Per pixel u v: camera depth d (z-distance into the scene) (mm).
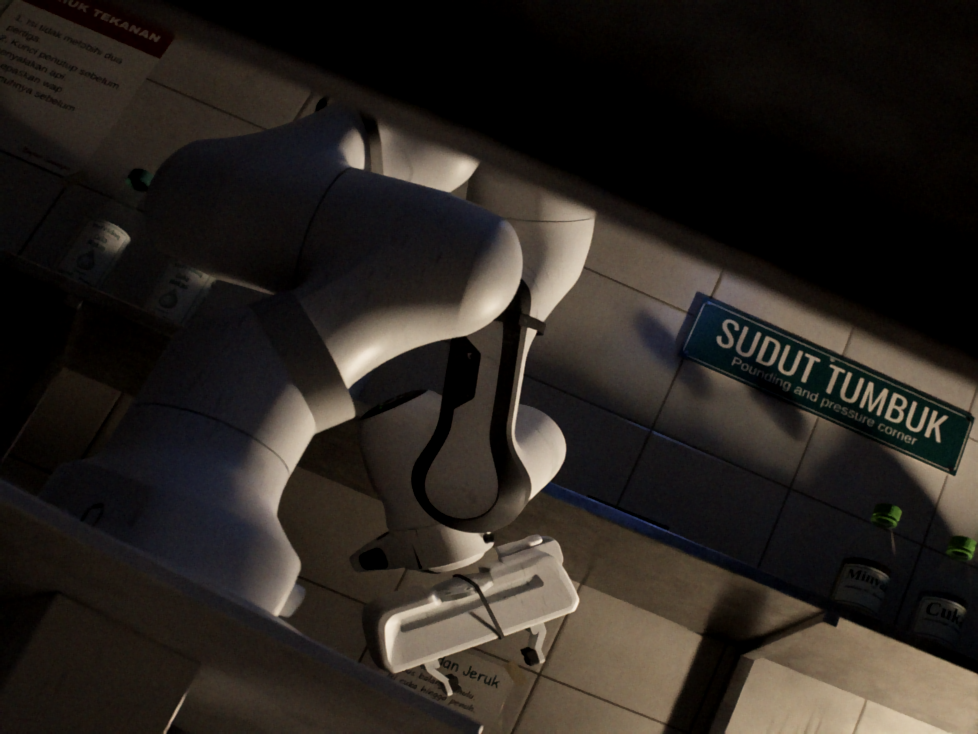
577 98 372
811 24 326
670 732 2227
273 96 2433
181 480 1045
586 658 2236
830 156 361
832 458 2446
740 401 2441
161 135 2364
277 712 1134
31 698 1020
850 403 2483
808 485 2419
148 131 2361
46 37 2374
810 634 2124
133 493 1036
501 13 355
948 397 2537
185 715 1243
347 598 2184
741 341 2474
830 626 2080
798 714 2283
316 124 1259
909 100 336
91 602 1040
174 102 2388
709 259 377
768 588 2077
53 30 2381
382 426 1690
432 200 1210
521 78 373
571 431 2355
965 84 326
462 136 366
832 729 2287
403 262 1185
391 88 375
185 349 1155
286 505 2210
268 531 1048
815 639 2175
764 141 364
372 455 1702
